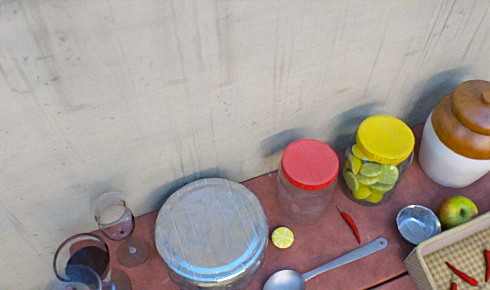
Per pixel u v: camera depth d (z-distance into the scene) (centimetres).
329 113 85.0
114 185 77.5
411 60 81.1
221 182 80.7
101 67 56.3
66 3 47.6
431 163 88.9
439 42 79.9
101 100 60.7
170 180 82.8
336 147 97.1
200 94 67.2
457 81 93.9
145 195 83.7
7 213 72.3
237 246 73.3
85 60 54.5
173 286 79.4
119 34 53.4
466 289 78.0
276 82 71.7
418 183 92.3
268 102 75.1
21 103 55.9
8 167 64.0
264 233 74.6
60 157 66.6
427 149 88.1
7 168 64.1
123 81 59.5
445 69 88.1
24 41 49.1
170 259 71.9
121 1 50.0
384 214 88.0
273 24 61.5
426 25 74.5
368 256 82.7
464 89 80.8
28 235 79.6
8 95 54.1
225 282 70.6
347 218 86.1
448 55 84.4
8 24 46.6
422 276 76.0
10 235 77.5
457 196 83.6
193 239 74.0
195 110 69.6
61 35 50.5
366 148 77.1
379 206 89.1
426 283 75.3
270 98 74.4
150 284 79.6
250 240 73.9
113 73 57.8
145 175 78.6
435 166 88.2
